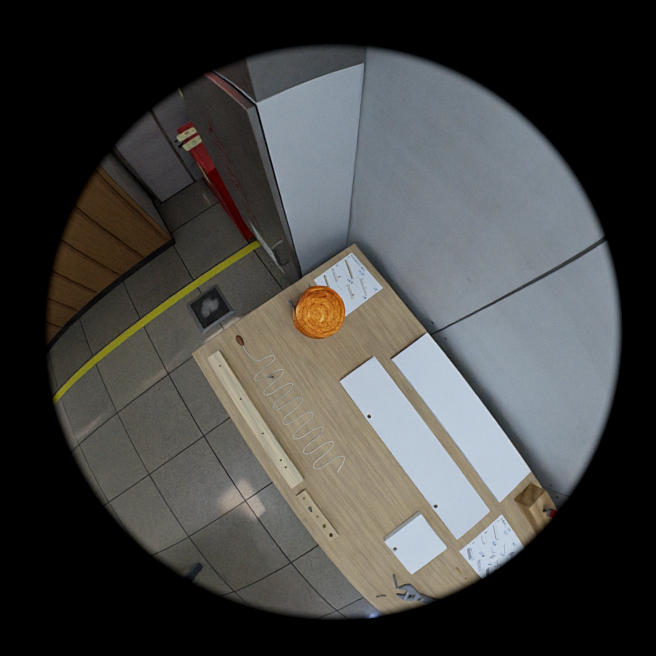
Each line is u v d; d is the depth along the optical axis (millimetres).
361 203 663
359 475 649
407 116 364
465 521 604
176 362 1485
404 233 585
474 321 558
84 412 1411
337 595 1209
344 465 654
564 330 357
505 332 488
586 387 367
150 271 1610
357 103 415
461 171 353
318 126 416
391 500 635
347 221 781
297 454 660
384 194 555
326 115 404
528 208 299
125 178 1261
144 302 1564
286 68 289
